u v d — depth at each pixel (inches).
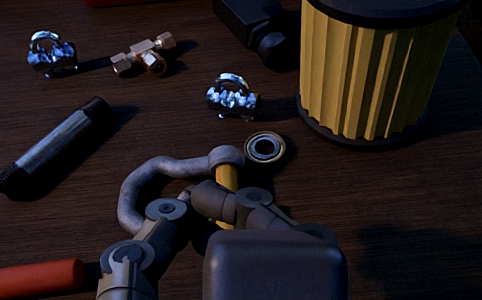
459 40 14.94
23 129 14.15
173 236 6.94
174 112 14.01
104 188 12.36
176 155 12.88
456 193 11.23
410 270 10.08
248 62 15.22
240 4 15.60
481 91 13.37
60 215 11.92
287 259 2.00
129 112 14.20
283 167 12.25
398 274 10.05
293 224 6.51
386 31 9.25
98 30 17.27
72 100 14.82
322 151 12.48
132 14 17.76
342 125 11.92
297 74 14.61
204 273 2.04
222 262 1.98
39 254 11.22
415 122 12.10
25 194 12.48
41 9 18.63
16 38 17.44
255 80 14.61
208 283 1.99
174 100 14.36
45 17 18.21
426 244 10.44
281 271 1.98
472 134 12.37
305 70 11.78
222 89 12.75
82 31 17.33
